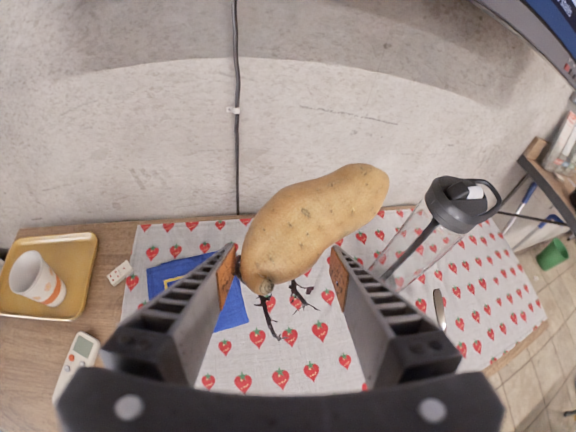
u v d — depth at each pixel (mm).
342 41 257
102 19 168
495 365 312
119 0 160
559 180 459
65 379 207
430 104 349
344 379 299
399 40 259
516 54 264
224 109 308
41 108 214
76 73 204
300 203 137
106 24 175
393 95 330
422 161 461
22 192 302
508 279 445
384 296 90
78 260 342
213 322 103
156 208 430
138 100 264
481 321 372
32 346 225
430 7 218
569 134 406
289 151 389
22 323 239
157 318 70
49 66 179
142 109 276
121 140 302
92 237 373
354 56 275
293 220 134
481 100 347
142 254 380
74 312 284
